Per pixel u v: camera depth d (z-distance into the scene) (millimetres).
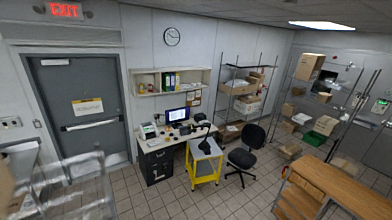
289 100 4869
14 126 1944
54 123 2280
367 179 3275
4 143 1987
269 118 5410
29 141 2116
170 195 2617
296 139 4391
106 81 2430
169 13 2440
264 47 3942
